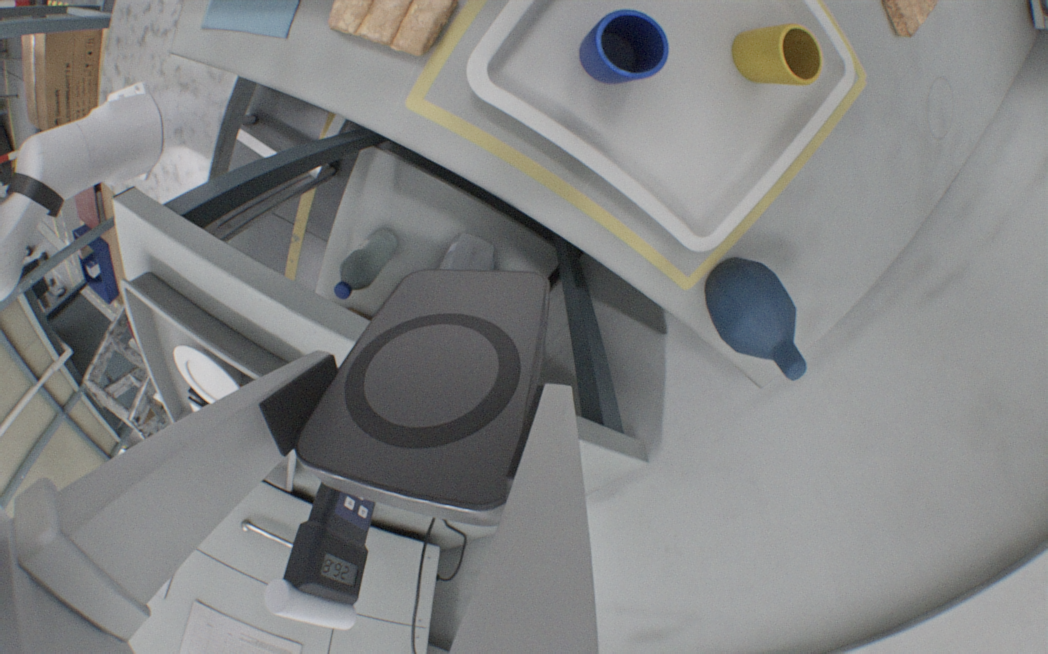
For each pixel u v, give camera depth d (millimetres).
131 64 167
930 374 124
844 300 207
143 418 746
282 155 399
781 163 131
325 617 188
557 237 917
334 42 119
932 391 118
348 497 277
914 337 148
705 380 385
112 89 178
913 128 94
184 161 305
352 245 900
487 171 173
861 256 177
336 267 949
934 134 87
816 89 104
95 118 141
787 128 125
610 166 148
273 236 1028
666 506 340
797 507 200
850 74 83
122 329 805
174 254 203
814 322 226
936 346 124
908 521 97
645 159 159
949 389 103
